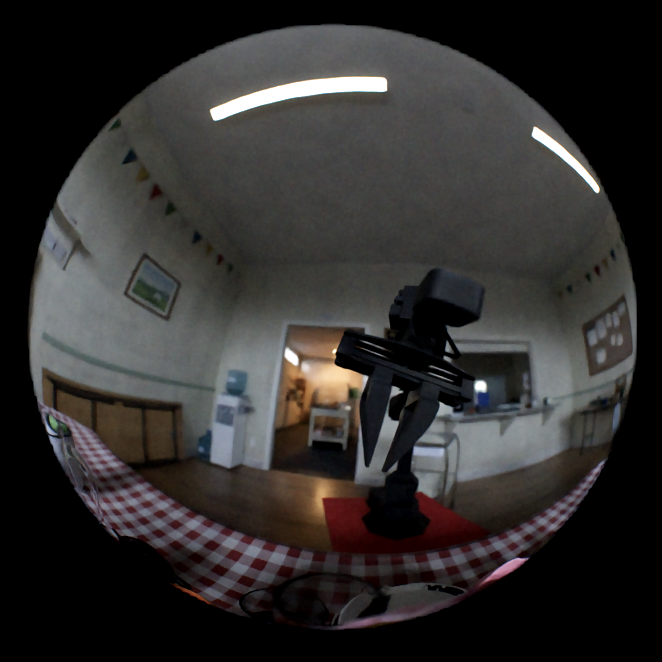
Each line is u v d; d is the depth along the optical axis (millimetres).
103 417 925
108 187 788
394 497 479
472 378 182
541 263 2338
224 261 2793
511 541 137
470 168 1449
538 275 2623
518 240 2112
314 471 2428
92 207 703
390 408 419
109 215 925
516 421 2023
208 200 2113
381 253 2961
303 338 6853
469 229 2216
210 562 143
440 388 183
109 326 1130
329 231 2643
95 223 801
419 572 156
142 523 147
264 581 137
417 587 87
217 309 2733
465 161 1395
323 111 1182
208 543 191
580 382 1758
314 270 3249
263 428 2430
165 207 1556
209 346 2582
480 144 1158
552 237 1786
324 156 1634
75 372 741
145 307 1519
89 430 335
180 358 2040
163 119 895
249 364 2779
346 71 785
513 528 175
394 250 2861
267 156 1625
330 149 1556
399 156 1539
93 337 960
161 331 1759
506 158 1165
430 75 662
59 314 589
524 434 1922
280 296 3136
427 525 399
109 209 901
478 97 686
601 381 1223
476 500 1286
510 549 113
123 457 971
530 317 2523
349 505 578
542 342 2342
